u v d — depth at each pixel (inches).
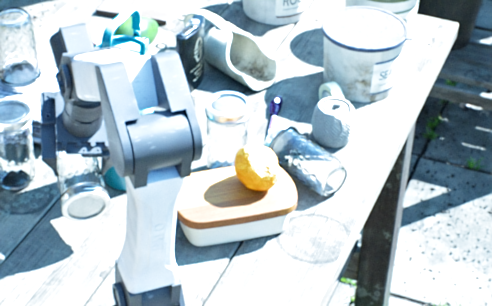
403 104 78.58
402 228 115.41
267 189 65.13
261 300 61.86
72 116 58.93
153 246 50.98
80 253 64.49
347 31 77.30
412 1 82.55
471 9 123.34
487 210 118.42
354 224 67.56
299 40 85.31
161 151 46.59
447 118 132.40
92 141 61.20
